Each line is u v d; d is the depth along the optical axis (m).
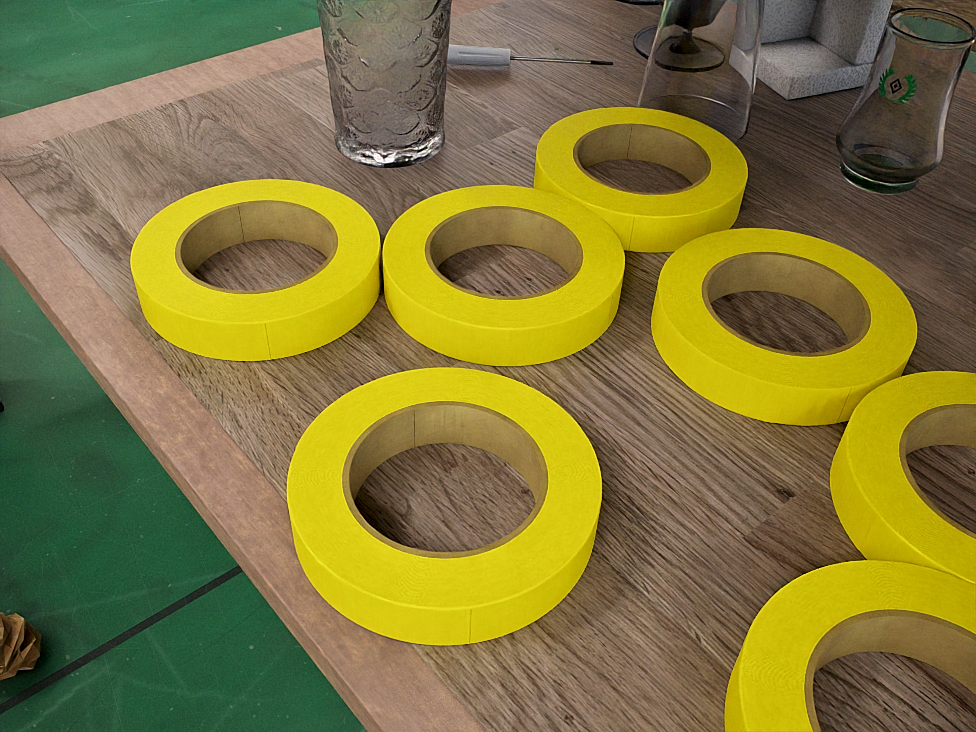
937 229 0.562
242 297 0.455
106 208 0.547
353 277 0.469
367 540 0.353
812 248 0.501
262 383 0.447
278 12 1.238
